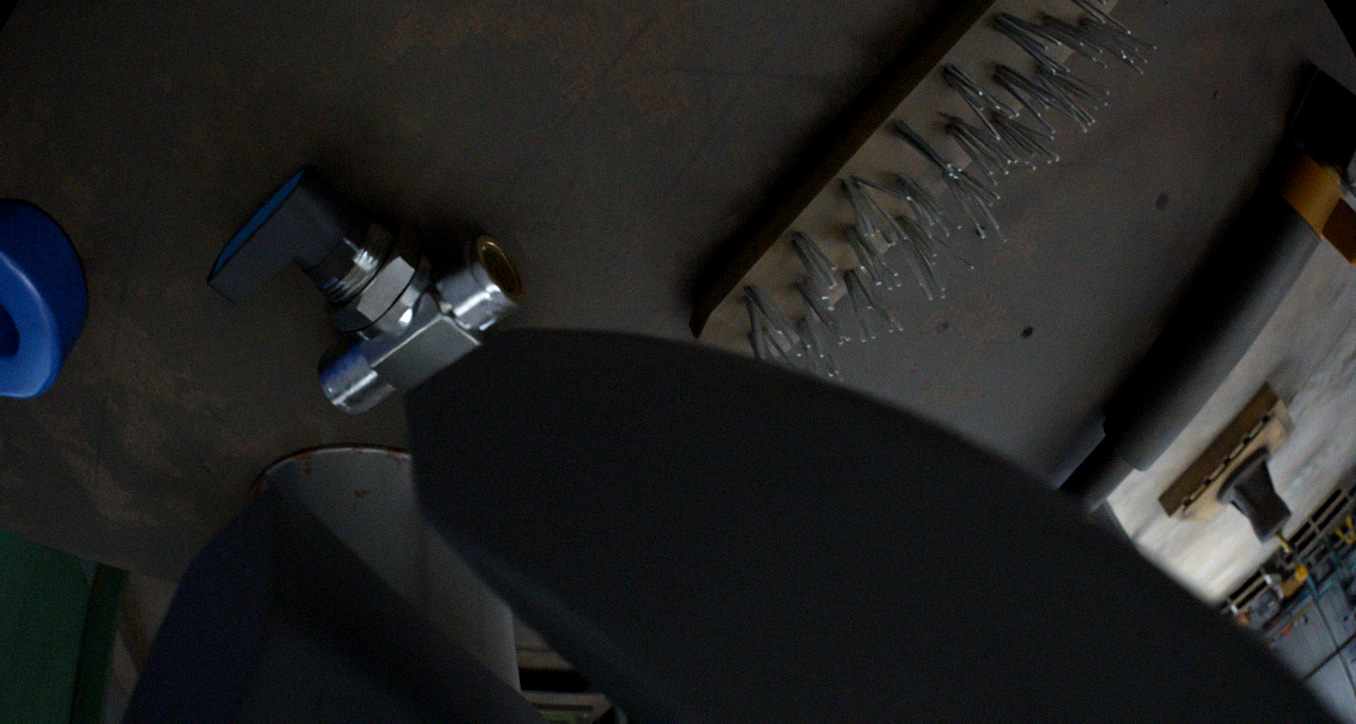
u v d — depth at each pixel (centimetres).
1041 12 11.7
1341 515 441.9
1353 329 214.1
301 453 18.9
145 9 9.1
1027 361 23.2
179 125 11.4
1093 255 20.0
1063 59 12.8
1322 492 435.0
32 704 70.9
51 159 10.3
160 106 10.8
